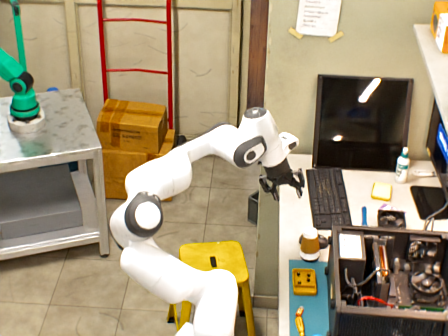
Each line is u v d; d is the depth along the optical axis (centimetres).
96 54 451.4
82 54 452.0
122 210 213.0
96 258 399.7
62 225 393.0
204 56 447.2
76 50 447.9
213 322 211.2
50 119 386.1
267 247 354.0
